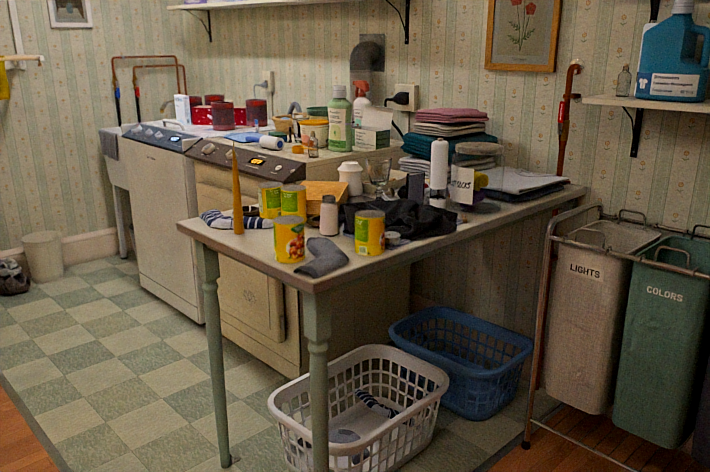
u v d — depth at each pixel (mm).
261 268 1477
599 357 1874
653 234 1973
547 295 2344
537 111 2258
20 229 3597
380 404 2169
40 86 3494
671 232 1998
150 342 2876
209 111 3102
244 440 2177
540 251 2382
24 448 2138
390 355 2300
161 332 2973
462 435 2202
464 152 1801
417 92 2651
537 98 2246
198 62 3973
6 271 3347
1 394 2461
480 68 2398
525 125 2308
